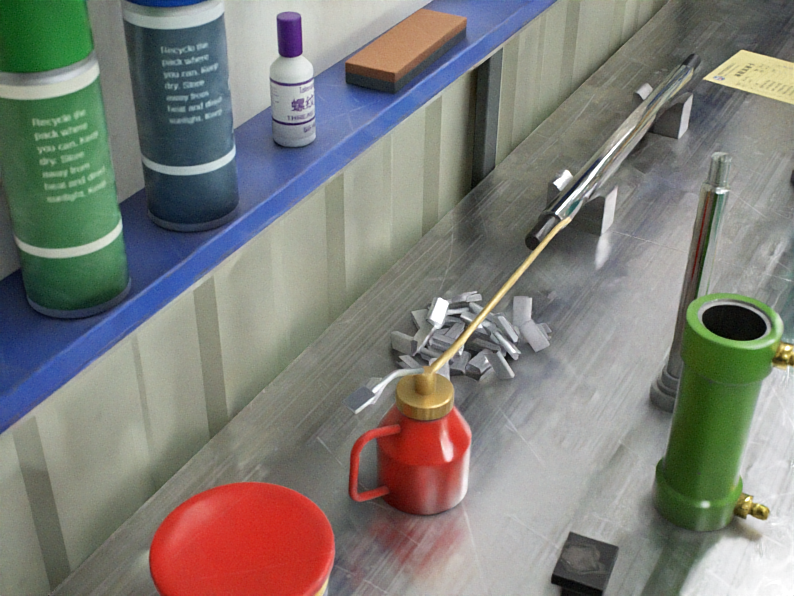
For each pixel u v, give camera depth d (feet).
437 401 3.072
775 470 3.384
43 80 2.013
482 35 3.433
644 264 4.308
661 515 3.220
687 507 3.133
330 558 2.610
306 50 3.235
